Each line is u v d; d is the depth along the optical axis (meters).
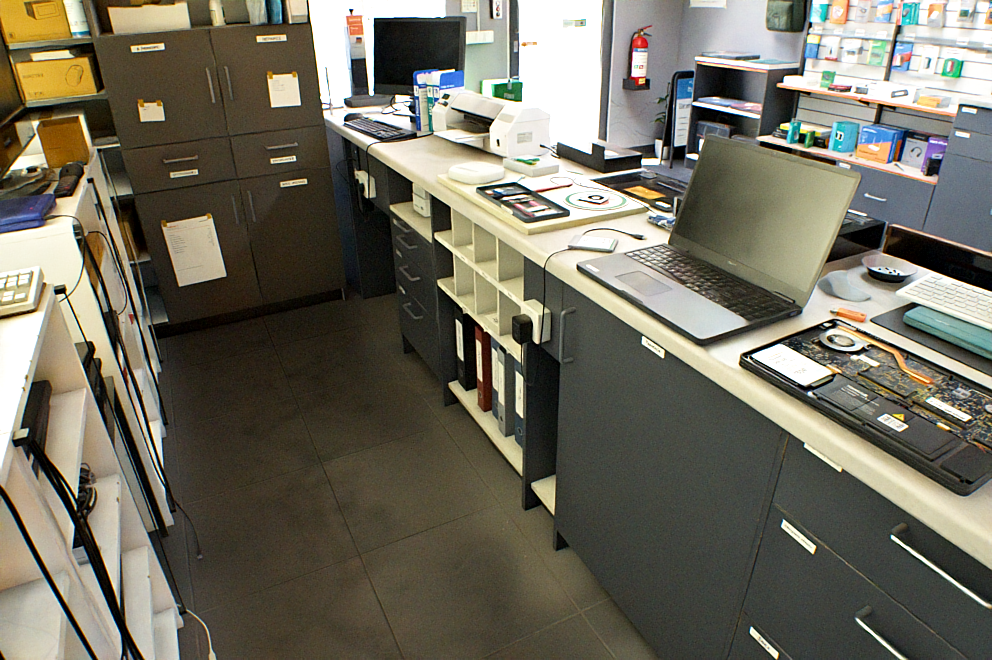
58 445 1.066
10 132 1.761
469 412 2.356
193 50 2.470
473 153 2.218
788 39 4.652
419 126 2.586
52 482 0.801
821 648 0.948
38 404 1.077
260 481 2.064
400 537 1.843
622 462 1.356
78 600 0.855
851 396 0.847
